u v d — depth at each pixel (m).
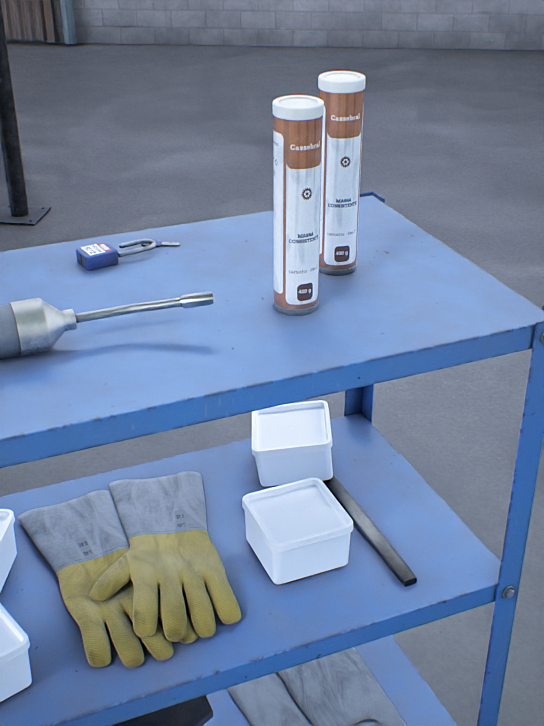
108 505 1.396
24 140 6.101
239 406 0.982
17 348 1.002
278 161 1.030
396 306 1.129
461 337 1.063
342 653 1.661
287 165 1.024
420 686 1.604
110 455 3.136
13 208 4.912
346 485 1.464
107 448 3.170
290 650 1.181
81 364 1.013
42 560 1.320
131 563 1.267
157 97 6.995
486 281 1.188
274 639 1.194
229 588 1.238
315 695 1.582
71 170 5.595
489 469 3.065
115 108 6.743
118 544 1.324
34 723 1.085
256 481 1.473
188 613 1.232
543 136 6.149
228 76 7.534
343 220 1.167
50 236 4.736
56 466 3.085
